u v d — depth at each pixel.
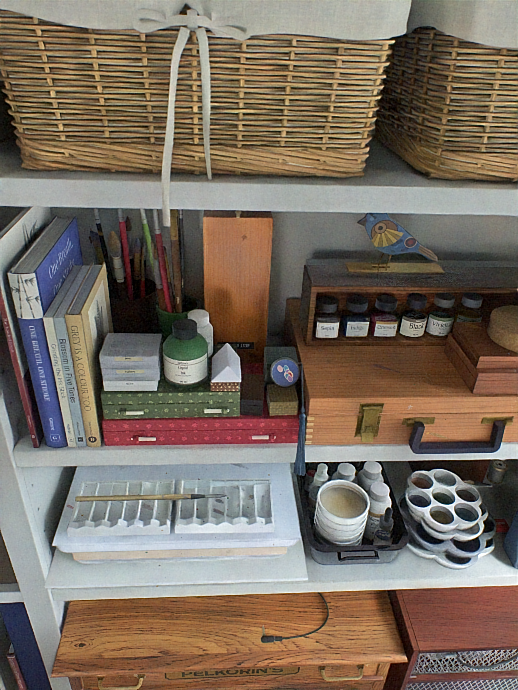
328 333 0.780
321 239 0.877
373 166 0.610
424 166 0.569
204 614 0.918
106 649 0.861
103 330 0.719
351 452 0.726
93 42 0.467
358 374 0.728
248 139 0.532
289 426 0.705
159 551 0.834
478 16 0.466
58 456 0.697
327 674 0.913
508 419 0.711
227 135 0.522
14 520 0.747
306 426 0.703
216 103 0.501
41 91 0.490
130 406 0.675
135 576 0.829
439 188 0.540
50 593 0.846
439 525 0.871
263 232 0.734
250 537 0.830
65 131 0.508
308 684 0.914
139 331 0.838
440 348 0.795
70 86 0.486
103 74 0.480
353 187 0.534
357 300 0.777
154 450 0.702
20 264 0.597
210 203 0.534
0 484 0.709
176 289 0.738
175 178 0.531
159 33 0.465
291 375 0.713
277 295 0.927
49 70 0.478
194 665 0.847
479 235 0.891
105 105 0.496
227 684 0.903
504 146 0.542
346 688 0.942
